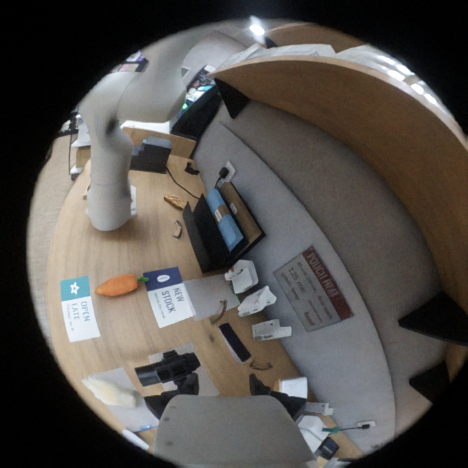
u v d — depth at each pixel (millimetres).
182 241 390
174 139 580
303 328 346
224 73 186
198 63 907
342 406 227
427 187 80
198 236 369
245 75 168
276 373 314
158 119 134
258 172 406
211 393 189
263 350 347
